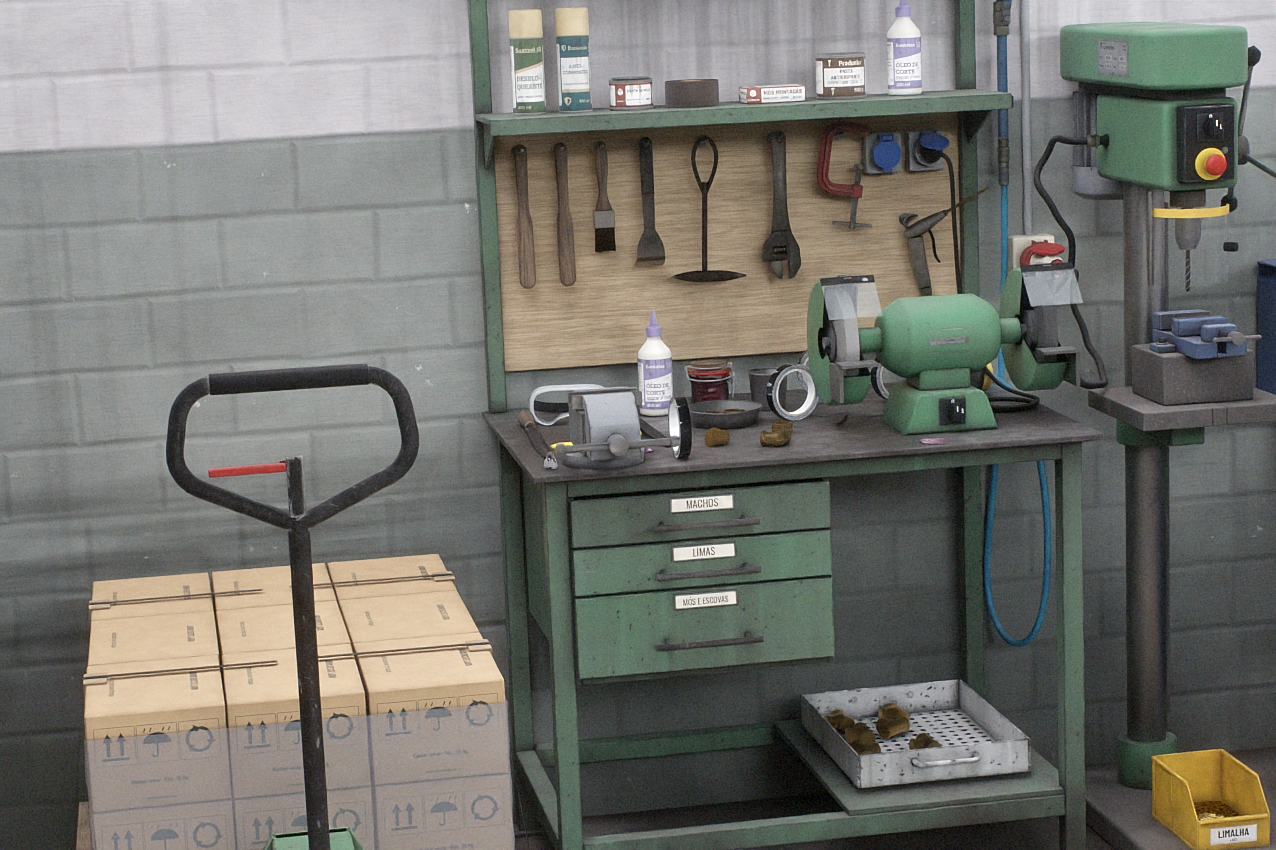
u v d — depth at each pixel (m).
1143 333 5.117
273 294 5.106
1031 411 4.962
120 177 5.013
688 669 4.673
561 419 5.081
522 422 4.975
